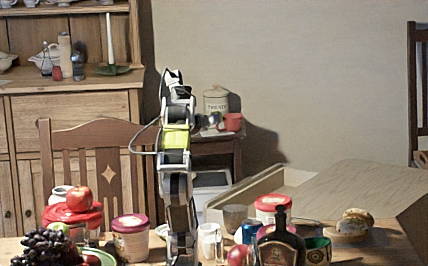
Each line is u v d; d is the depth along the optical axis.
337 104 4.591
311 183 3.842
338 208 3.555
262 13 4.447
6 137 4.073
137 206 2.985
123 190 4.166
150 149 2.961
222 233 2.865
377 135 4.646
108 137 2.946
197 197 4.233
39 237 2.285
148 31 4.446
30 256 2.289
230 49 4.489
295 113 4.594
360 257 2.649
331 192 3.729
